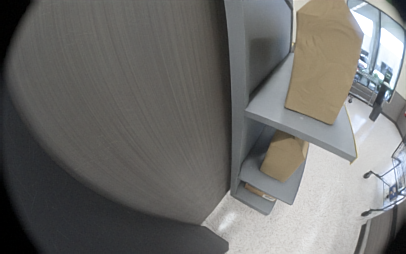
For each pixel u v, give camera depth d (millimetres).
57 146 76
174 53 192
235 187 789
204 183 510
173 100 233
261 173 632
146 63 161
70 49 62
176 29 172
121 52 123
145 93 181
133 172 206
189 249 196
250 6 217
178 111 254
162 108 219
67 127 89
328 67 173
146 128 205
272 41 431
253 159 709
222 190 841
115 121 153
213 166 514
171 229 254
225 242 603
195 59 235
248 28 208
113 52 114
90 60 92
